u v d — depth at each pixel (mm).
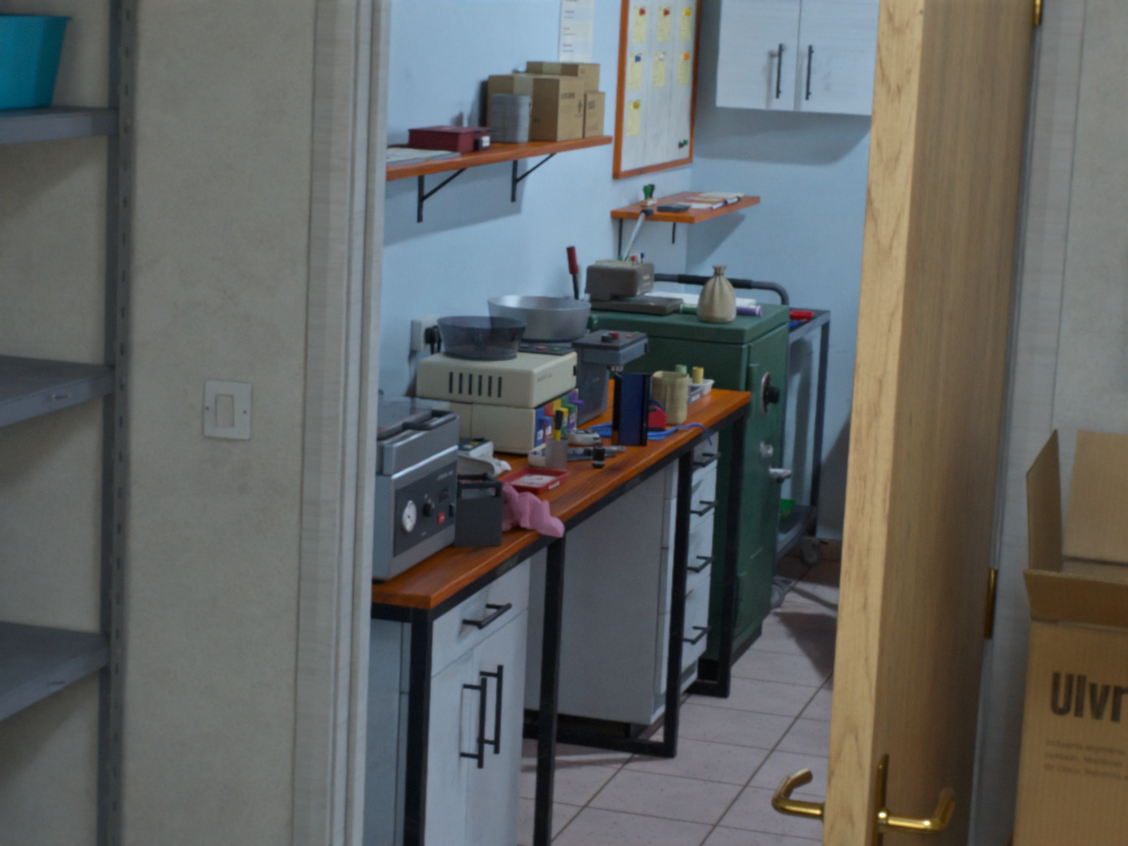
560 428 5113
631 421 5490
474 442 5196
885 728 2370
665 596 5903
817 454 7925
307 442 3355
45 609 3527
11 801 3590
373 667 4196
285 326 3354
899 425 2274
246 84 3318
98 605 3501
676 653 5861
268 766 3461
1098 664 2609
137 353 3424
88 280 3429
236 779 3479
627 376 5471
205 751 3486
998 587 3115
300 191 3318
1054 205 3020
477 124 5936
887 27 2193
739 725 6201
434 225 5710
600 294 6598
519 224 6328
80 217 3419
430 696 4122
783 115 7915
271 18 3294
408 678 4182
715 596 6541
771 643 7007
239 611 3438
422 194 5601
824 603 7503
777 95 7644
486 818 4672
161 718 3499
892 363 2236
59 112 3186
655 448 5480
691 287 8087
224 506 3421
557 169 6603
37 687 3242
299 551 3398
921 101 2218
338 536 3374
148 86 3360
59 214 3427
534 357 5446
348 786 3479
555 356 5476
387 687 4194
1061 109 3001
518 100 5740
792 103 7679
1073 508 2939
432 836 4371
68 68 3390
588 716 6003
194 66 3336
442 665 4335
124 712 3515
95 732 3533
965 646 2945
